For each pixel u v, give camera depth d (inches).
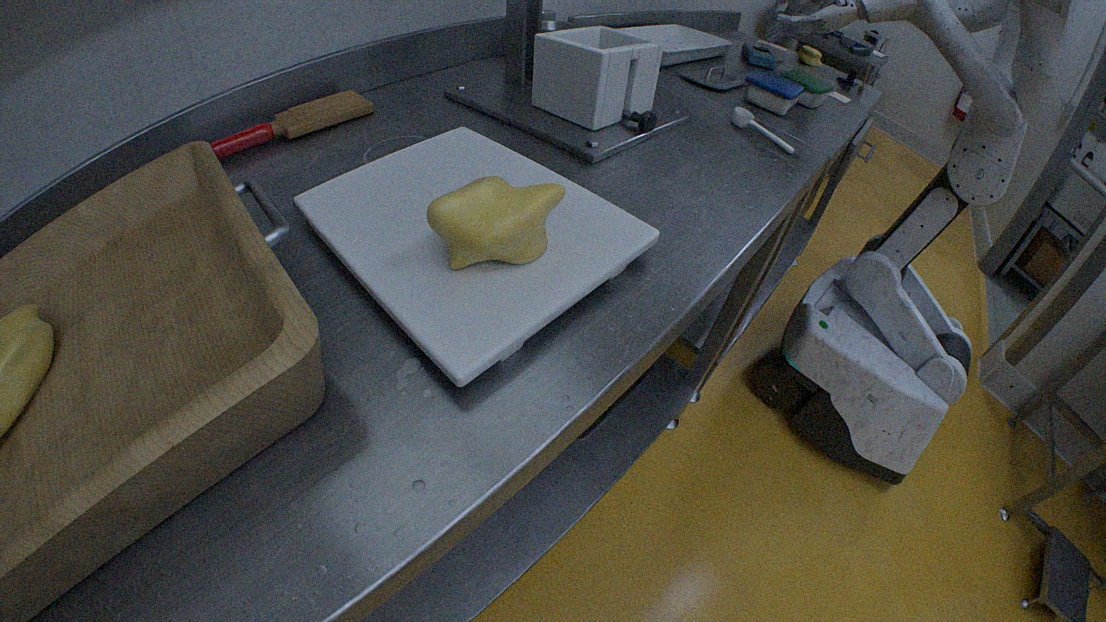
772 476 44.09
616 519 41.03
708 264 14.94
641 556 38.39
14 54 9.23
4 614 3.69
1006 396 49.19
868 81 65.00
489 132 21.05
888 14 21.81
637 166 19.40
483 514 9.72
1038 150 59.04
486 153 17.42
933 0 19.15
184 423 6.69
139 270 12.27
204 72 18.74
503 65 29.25
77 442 7.65
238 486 8.66
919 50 106.14
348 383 10.96
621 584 36.48
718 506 41.88
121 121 16.31
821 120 30.32
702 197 18.00
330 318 12.42
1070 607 21.27
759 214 17.51
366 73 24.55
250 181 13.61
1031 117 67.02
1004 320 64.64
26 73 10.33
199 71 18.47
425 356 11.72
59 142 13.77
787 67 42.71
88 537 5.51
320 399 10.07
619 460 36.64
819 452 45.97
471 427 10.38
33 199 12.50
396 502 8.95
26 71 10.27
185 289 11.75
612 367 11.79
